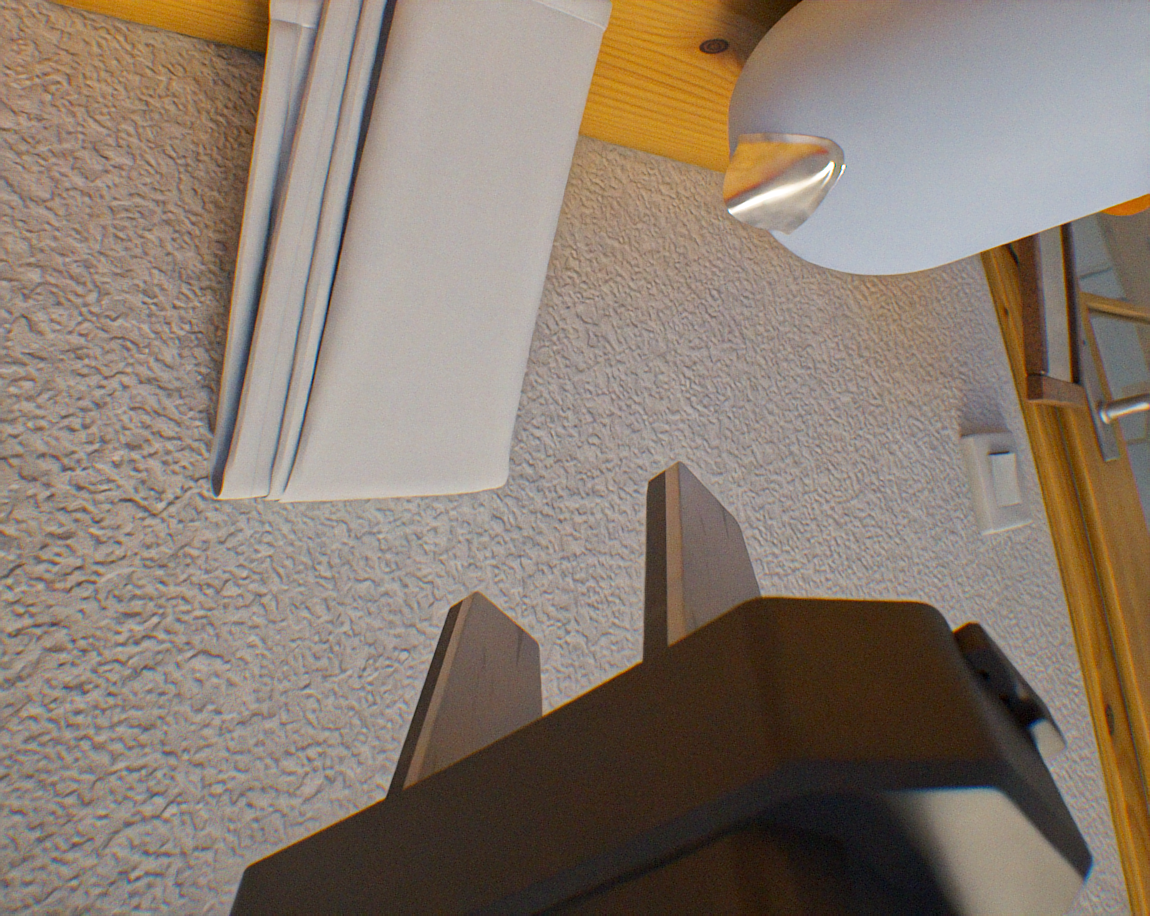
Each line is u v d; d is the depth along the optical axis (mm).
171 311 344
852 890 70
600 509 447
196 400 338
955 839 75
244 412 315
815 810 73
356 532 361
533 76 359
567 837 82
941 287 780
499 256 367
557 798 88
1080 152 297
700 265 569
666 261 550
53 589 279
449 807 97
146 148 361
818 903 67
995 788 73
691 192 591
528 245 372
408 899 88
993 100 303
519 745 98
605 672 412
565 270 492
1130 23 265
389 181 324
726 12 429
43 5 351
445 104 334
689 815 76
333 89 328
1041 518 757
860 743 75
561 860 80
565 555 423
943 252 365
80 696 272
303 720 317
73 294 321
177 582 307
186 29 383
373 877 95
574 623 411
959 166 322
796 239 393
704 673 89
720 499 504
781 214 375
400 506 378
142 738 279
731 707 83
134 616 293
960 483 684
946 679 83
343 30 328
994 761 74
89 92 352
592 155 541
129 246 342
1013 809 74
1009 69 295
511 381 381
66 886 246
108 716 275
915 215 346
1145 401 812
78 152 341
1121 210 588
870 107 335
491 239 364
